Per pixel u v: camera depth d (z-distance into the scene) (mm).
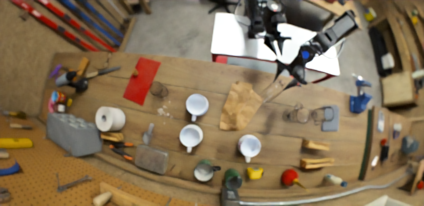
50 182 220
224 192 533
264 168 666
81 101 732
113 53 774
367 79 1644
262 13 514
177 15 1811
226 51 784
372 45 1732
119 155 683
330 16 1547
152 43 1750
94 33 1290
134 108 720
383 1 1186
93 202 245
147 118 712
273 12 459
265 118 704
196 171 640
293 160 667
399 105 1194
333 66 767
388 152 566
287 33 801
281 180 646
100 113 604
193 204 447
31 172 182
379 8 1433
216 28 807
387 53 1507
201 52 1716
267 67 1345
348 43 1745
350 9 935
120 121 667
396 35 993
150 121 709
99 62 768
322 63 770
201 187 608
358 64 1686
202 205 450
